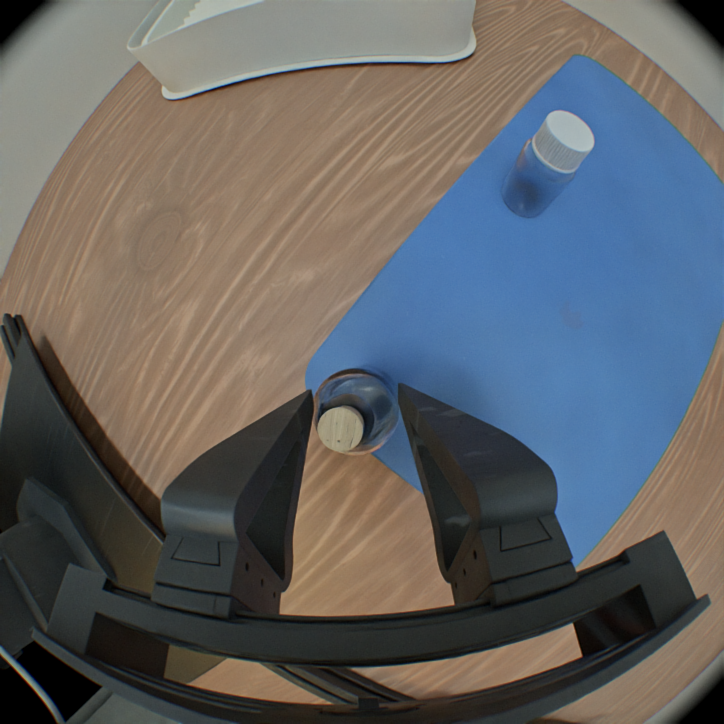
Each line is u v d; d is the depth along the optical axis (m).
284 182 0.215
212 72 0.201
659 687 0.157
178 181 0.227
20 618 0.112
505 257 0.196
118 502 0.196
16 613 0.111
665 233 0.177
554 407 0.192
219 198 0.222
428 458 0.107
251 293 0.218
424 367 0.203
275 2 0.132
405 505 0.206
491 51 0.193
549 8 0.180
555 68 0.186
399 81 0.204
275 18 0.149
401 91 0.204
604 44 0.174
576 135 0.111
